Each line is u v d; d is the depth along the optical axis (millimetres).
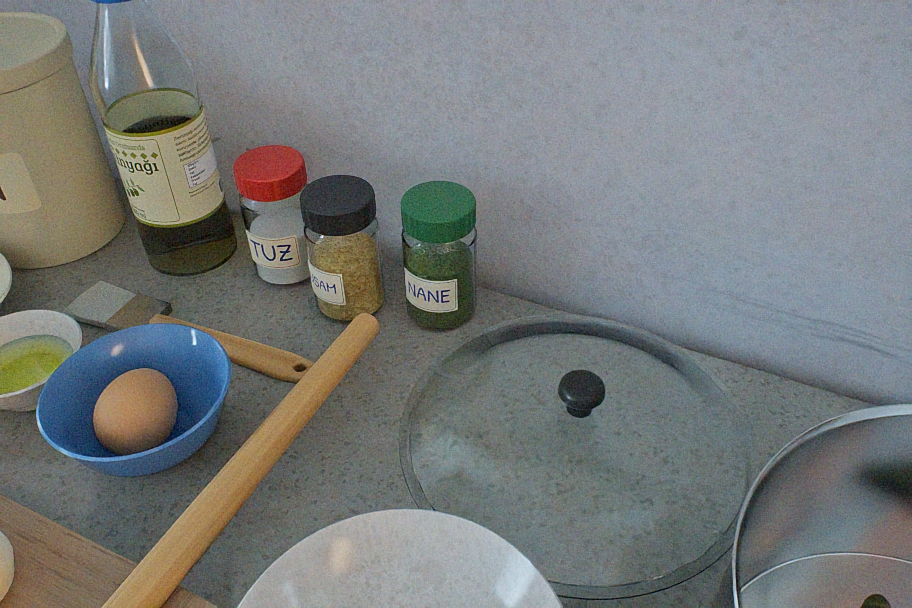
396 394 477
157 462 397
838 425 317
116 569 372
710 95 422
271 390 481
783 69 397
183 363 462
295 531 406
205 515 371
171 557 355
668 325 531
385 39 492
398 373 491
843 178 418
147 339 457
